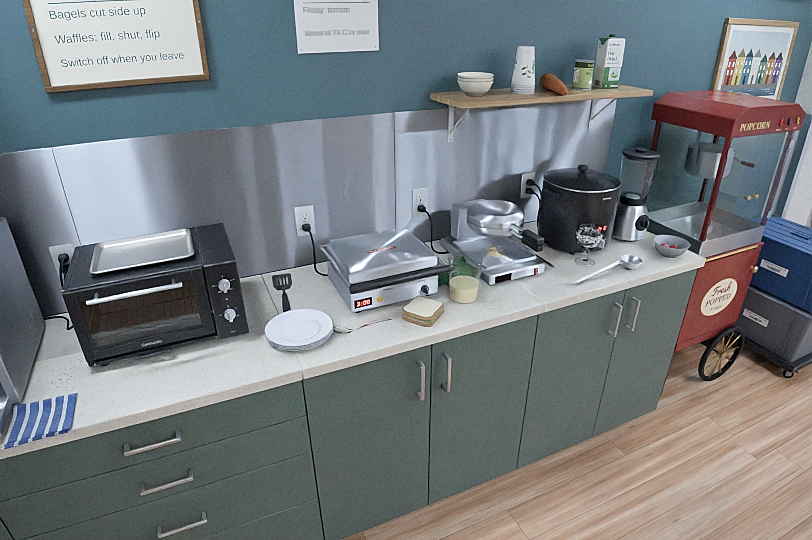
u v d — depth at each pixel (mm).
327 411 1511
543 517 1988
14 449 1124
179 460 1361
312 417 1497
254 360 1412
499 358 1739
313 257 1942
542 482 2141
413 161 1952
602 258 1990
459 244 1983
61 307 1621
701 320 2444
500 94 1839
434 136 1944
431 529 1946
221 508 1496
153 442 1303
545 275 1863
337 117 1757
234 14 1489
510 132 2084
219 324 1448
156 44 1432
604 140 2321
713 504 2017
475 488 2118
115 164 1519
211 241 1503
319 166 1802
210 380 1334
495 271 1783
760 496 2041
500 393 1822
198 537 1506
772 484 2093
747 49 2460
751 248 2377
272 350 1454
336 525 1750
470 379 1721
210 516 1491
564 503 2045
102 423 1194
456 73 1876
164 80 1470
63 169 1462
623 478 2151
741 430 2384
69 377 1336
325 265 1938
